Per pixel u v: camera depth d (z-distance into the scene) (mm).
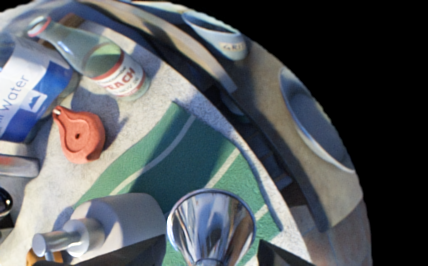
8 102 265
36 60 214
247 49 142
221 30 125
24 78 234
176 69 437
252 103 189
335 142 113
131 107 257
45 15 210
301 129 126
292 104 146
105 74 187
